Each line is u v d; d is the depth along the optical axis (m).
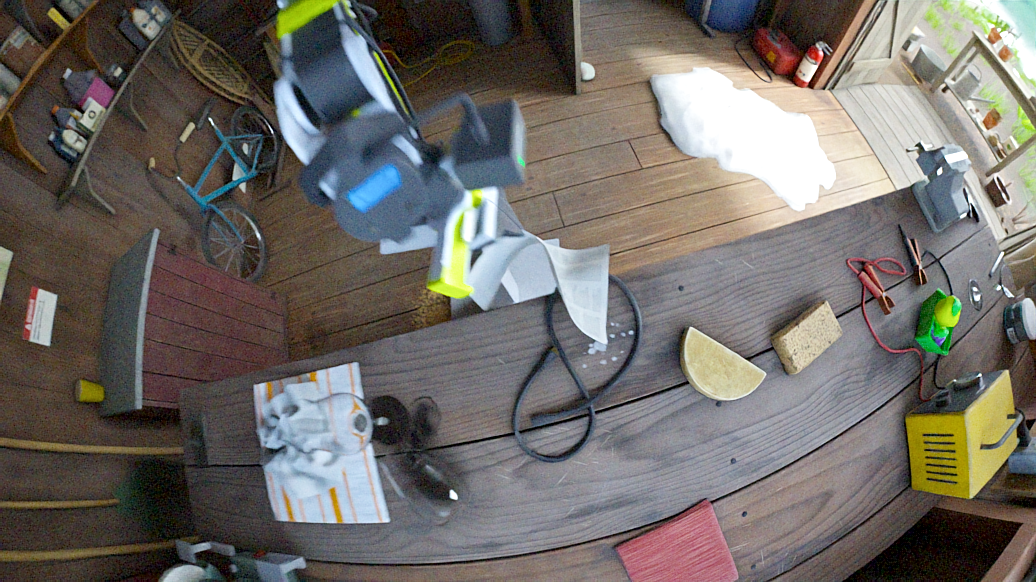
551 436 0.458
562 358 0.473
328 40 0.209
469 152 0.243
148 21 0.776
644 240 1.479
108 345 0.696
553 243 1.511
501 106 0.257
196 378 0.910
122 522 0.526
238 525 0.443
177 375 0.824
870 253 0.467
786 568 0.334
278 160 1.922
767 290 0.479
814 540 0.340
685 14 1.987
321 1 0.229
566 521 0.416
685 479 0.414
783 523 0.363
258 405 0.515
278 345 1.458
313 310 1.572
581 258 0.575
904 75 1.668
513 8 1.961
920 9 0.910
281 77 1.893
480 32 1.966
